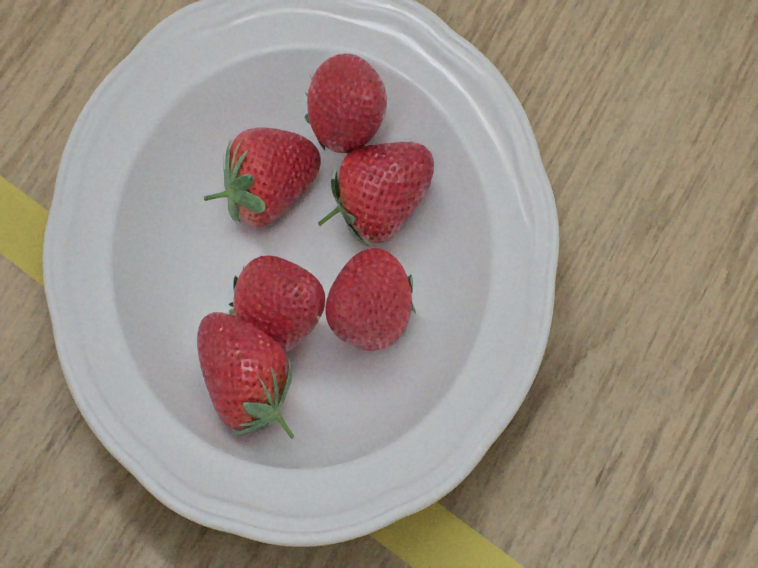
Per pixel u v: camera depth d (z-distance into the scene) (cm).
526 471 86.7
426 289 89.0
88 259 86.0
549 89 94.9
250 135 88.3
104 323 84.8
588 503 86.1
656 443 87.3
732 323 89.8
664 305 90.1
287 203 88.8
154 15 96.5
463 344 85.6
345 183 87.4
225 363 82.6
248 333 83.2
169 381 85.5
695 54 95.8
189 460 82.2
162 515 85.7
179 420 83.2
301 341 88.1
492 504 86.0
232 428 83.7
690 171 93.1
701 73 95.4
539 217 86.5
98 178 87.6
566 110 94.4
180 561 84.8
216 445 83.0
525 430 87.5
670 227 91.8
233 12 91.1
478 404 83.2
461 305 87.3
